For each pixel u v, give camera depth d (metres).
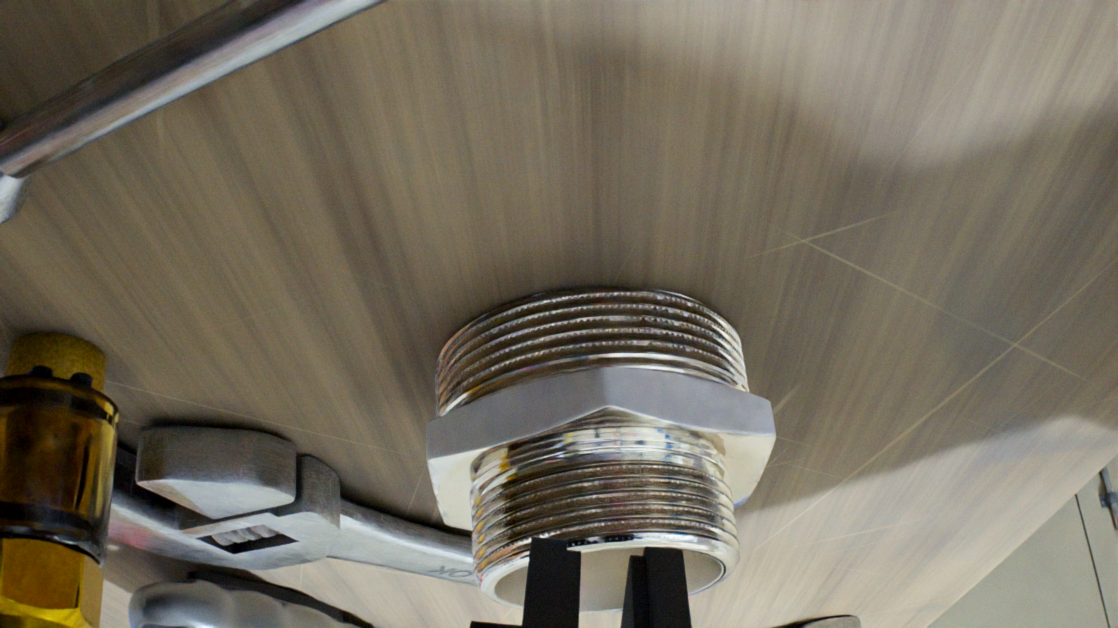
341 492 0.259
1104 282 0.194
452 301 0.183
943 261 0.183
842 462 0.266
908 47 0.135
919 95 0.144
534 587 0.132
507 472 0.178
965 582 0.398
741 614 0.405
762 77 0.139
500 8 0.125
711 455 0.180
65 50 0.124
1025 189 0.165
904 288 0.191
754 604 0.392
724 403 0.177
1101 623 1.925
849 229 0.172
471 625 0.136
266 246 0.165
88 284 0.170
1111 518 2.031
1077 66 0.140
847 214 0.168
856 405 0.235
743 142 0.151
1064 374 0.231
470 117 0.142
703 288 0.185
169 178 0.148
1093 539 2.013
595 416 0.165
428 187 0.155
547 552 0.140
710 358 0.182
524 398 0.172
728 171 0.156
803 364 0.215
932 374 0.224
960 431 0.255
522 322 0.180
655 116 0.144
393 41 0.128
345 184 0.153
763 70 0.138
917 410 0.241
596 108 0.142
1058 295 0.198
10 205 0.129
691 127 0.147
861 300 0.193
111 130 0.119
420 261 0.172
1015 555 2.010
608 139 0.148
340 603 0.350
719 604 0.387
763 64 0.137
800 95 0.142
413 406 0.219
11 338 0.184
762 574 0.355
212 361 0.196
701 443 0.177
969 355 0.218
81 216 0.154
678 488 0.173
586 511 0.167
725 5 0.127
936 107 0.146
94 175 0.146
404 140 0.145
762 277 0.184
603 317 0.177
